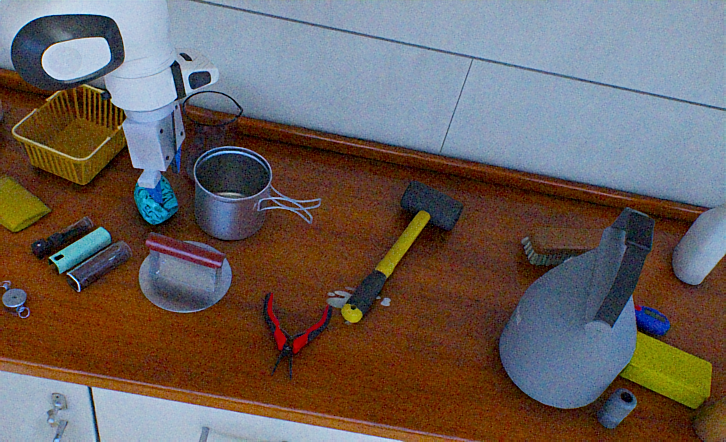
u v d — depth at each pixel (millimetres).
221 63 1287
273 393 1007
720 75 1200
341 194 1307
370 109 1327
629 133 1309
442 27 1187
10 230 1123
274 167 1326
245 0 1187
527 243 1285
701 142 1308
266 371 1029
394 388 1046
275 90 1317
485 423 1032
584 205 1404
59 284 1070
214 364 1023
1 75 1327
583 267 1004
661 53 1182
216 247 1171
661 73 1208
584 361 967
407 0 1159
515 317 1061
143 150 904
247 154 1196
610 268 955
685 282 1302
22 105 1324
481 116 1314
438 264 1230
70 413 1088
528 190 1406
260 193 1130
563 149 1349
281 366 1039
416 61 1245
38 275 1075
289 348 1049
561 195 1401
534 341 1006
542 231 1262
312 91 1311
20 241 1112
